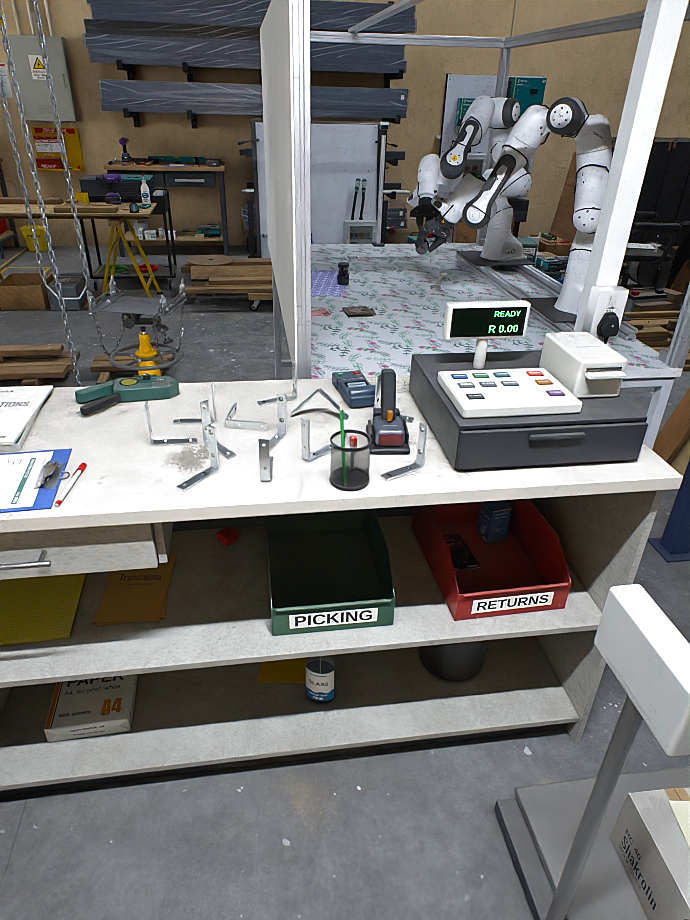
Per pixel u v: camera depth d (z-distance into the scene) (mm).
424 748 1791
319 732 1713
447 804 1652
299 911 1432
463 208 2354
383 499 1246
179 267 6531
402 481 1287
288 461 1346
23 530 1163
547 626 1579
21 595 1621
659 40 1366
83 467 1288
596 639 1061
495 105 2606
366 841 1567
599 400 1394
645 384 2003
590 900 1394
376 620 1552
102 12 5731
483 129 2540
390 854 1542
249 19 5907
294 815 1618
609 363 1360
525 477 1312
